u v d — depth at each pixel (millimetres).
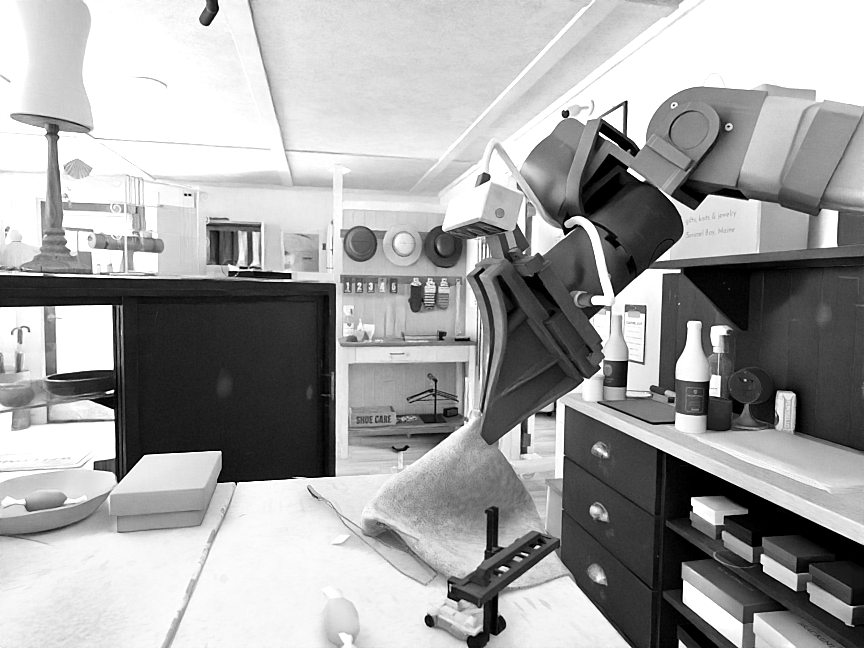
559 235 5989
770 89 1320
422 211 4606
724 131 349
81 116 1448
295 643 283
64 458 4045
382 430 4645
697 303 1843
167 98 2941
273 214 5410
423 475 395
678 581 1461
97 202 5082
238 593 329
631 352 2231
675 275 1957
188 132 3585
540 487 3599
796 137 331
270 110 3065
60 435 4699
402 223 4583
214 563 364
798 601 1063
